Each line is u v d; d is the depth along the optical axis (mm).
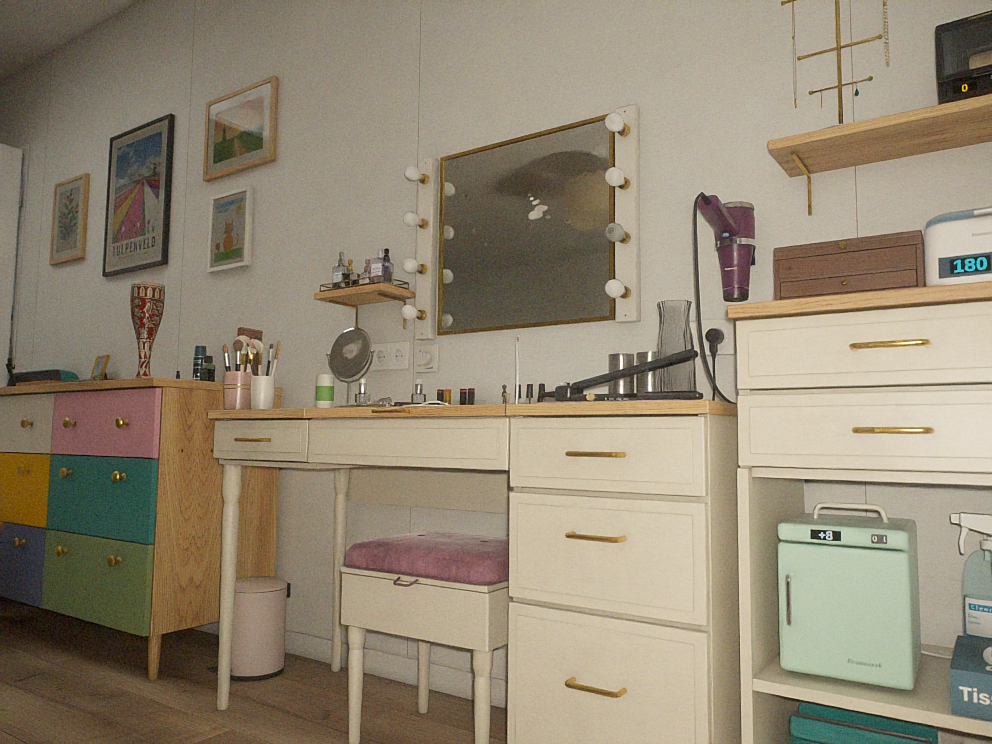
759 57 1685
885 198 1515
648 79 1838
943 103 1319
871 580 1137
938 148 1451
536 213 1983
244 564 2348
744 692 1183
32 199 3696
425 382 2167
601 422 1307
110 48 3371
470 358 2081
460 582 1520
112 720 1807
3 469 2627
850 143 1432
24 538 2500
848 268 1318
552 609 1333
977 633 1213
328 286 2432
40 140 3697
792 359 1179
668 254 1772
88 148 3414
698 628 1202
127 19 3305
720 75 1734
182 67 3024
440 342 2146
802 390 1188
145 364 2290
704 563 1185
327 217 2461
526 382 1970
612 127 1767
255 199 2685
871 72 1549
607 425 1300
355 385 2327
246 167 2700
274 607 2158
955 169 1449
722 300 1689
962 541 1249
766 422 1194
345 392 2349
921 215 1476
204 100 2917
